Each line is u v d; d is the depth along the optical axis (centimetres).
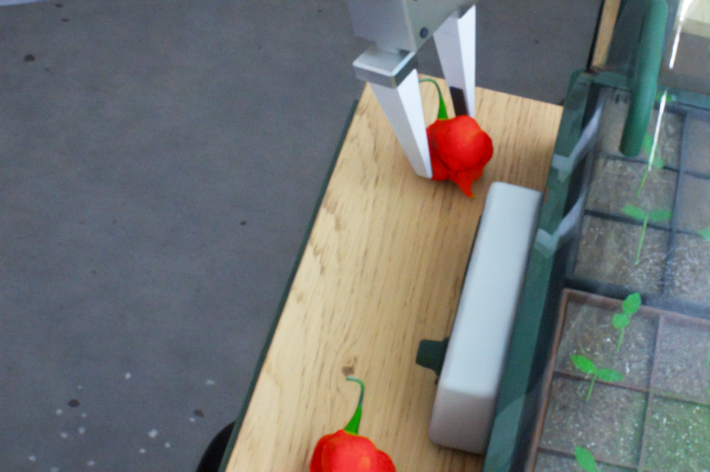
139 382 190.2
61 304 197.2
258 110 228.3
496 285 84.3
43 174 213.1
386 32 88.5
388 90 90.4
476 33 247.8
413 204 95.8
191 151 220.4
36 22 235.6
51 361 190.4
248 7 244.9
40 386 187.4
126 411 186.8
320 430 82.7
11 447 180.2
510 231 87.3
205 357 194.6
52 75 227.6
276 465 80.7
